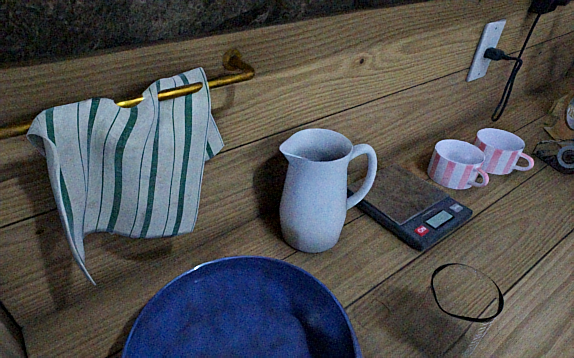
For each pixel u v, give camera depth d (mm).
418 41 643
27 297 437
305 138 534
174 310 447
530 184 732
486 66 831
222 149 501
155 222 419
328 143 539
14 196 369
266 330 456
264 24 454
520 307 506
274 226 609
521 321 489
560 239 613
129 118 331
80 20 354
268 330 456
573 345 468
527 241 606
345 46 542
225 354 431
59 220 411
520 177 749
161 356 425
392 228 599
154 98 344
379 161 775
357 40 550
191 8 405
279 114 531
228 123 484
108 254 476
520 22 836
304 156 554
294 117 553
